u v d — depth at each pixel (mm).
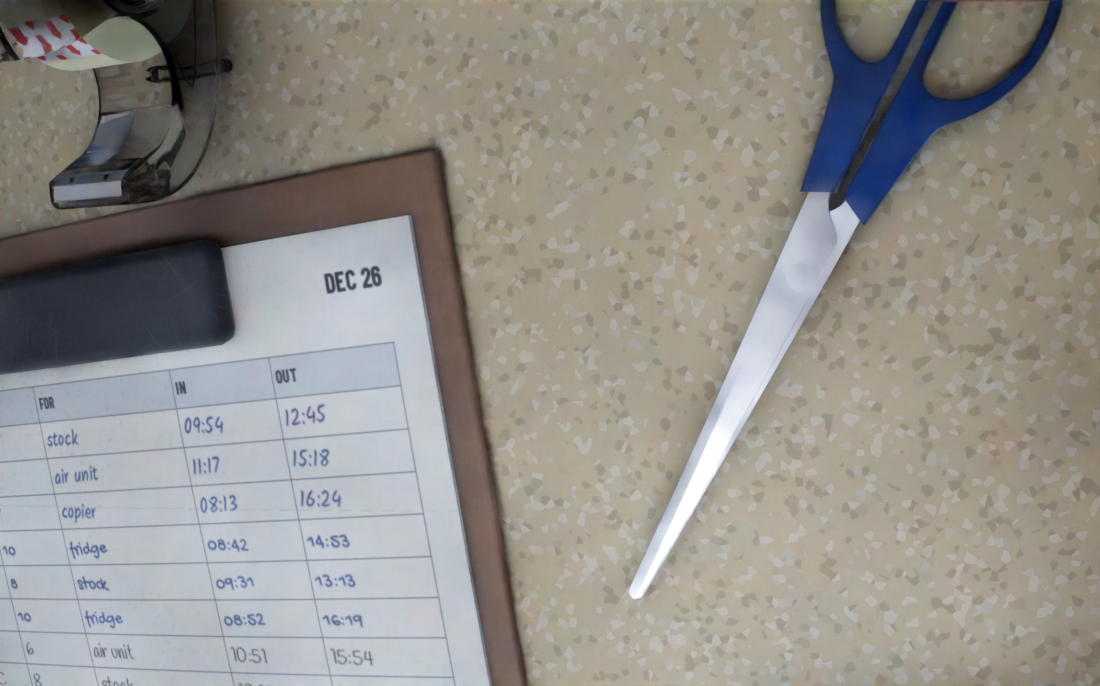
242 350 332
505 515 316
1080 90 250
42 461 367
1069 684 270
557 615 315
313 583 336
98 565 365
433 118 306
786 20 271
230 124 328
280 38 319
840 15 266
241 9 322
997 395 267
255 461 336
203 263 323
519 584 317
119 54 287
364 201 313
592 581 310
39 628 380
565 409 305
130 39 291
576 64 290
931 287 268
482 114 301
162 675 362
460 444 314
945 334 269
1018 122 256
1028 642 272
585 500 307
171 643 359
